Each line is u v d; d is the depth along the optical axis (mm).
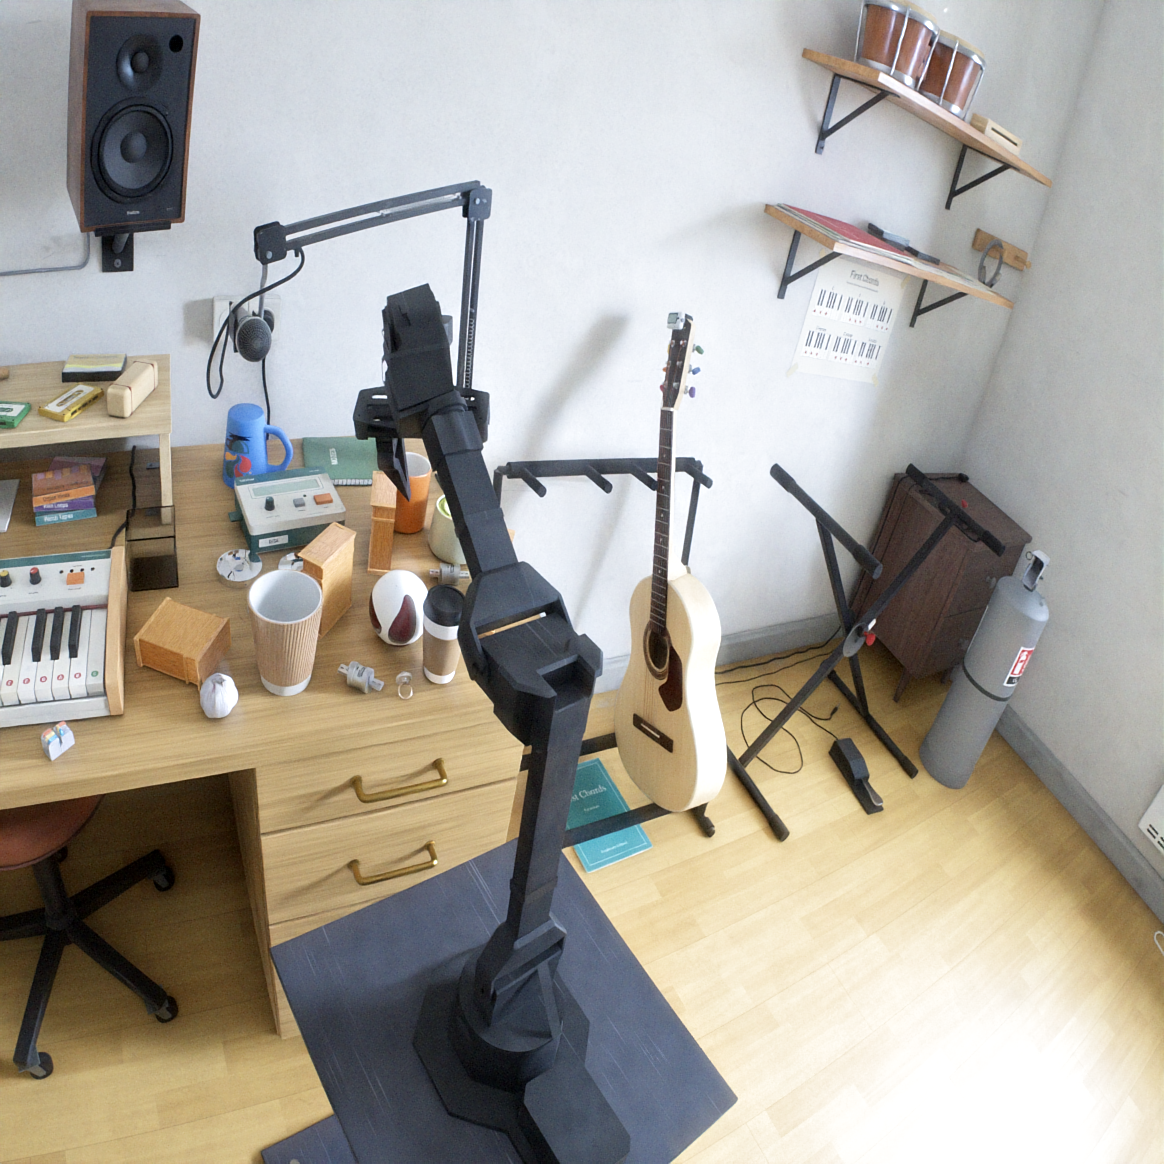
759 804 2139
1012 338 2564
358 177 1309
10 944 1254
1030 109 2083
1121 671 2285
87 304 1153
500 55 1319
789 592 2642
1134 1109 1572
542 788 643
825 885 1990
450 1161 718
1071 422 2389
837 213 1917
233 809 1694
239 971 1411
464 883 990
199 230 1204
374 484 1199
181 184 964
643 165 1585
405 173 1350
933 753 2439
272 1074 1280
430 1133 735
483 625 640
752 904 1891
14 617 841
